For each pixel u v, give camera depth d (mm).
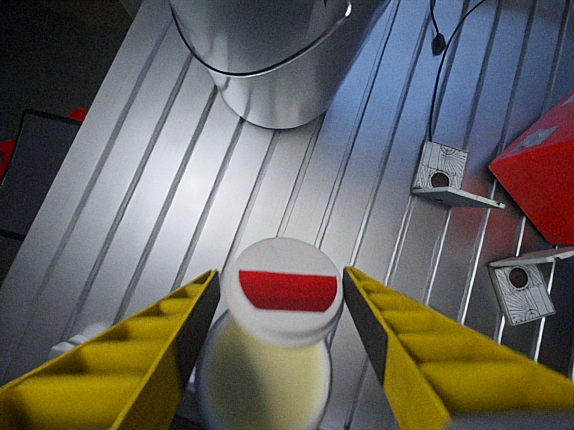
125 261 355
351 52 239
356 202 379
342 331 354
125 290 350
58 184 365
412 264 370
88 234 358
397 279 366
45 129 854
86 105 1219
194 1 175
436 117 405
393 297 96
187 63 404
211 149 381
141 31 403
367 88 418
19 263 349
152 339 84
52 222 358
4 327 338
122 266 354
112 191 367
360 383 352
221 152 381
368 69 409
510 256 377
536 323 374
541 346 361
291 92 270
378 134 395
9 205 821
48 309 343
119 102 385
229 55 221
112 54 1260
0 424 57
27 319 345
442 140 398
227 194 373
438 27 424
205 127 385
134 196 367
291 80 246
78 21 1276
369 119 398
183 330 78
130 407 52
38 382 59
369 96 403
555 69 424
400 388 68
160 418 64
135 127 381
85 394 59
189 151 388
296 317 102
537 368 62
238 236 377
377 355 81
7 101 1207
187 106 389
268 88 261
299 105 306
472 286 369
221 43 209
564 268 378
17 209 820
